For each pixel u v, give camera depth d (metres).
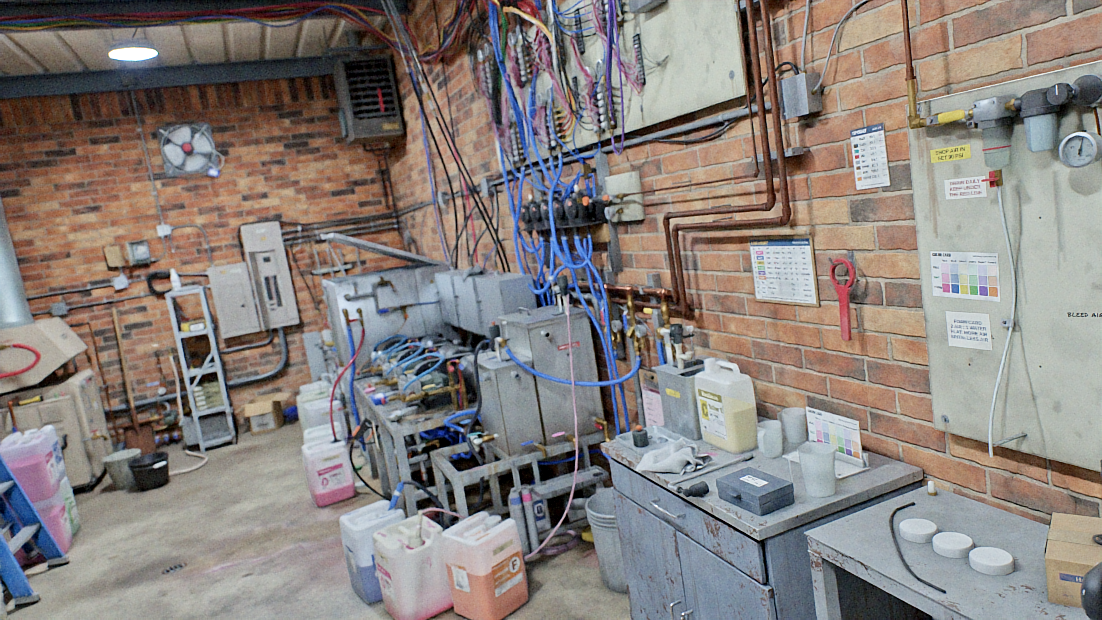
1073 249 1.462
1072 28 1.429
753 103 2.306
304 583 3.758
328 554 4.055
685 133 2.675
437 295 5.290
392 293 5.167
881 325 2.005
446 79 5.271
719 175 2.537
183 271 7.151
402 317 5.204
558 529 3.558
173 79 7.033
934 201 1.726
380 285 5.132
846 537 1.672
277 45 6.819
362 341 5.057
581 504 4.015
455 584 3.171
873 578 1.546
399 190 7.542
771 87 2.092
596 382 3.347
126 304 6.989
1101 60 1.355
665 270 2.992
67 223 6.770
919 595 1.437
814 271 2.193
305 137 7.490
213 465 6.152
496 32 3.834
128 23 5.080
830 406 2.252
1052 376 1.551
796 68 2.073
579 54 3.218
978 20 1.595
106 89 6.778
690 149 2.666
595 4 2.853
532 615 3.126
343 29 6.625
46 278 6.737
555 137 3.541
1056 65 1.468
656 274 3.032
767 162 2.173
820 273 2.180
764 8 2.062
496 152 4.595
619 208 3.185
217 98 7.165
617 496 2.543
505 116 4.071
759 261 2.419
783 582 1.822
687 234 2.791
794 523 1.813
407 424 3.758
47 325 5.998
